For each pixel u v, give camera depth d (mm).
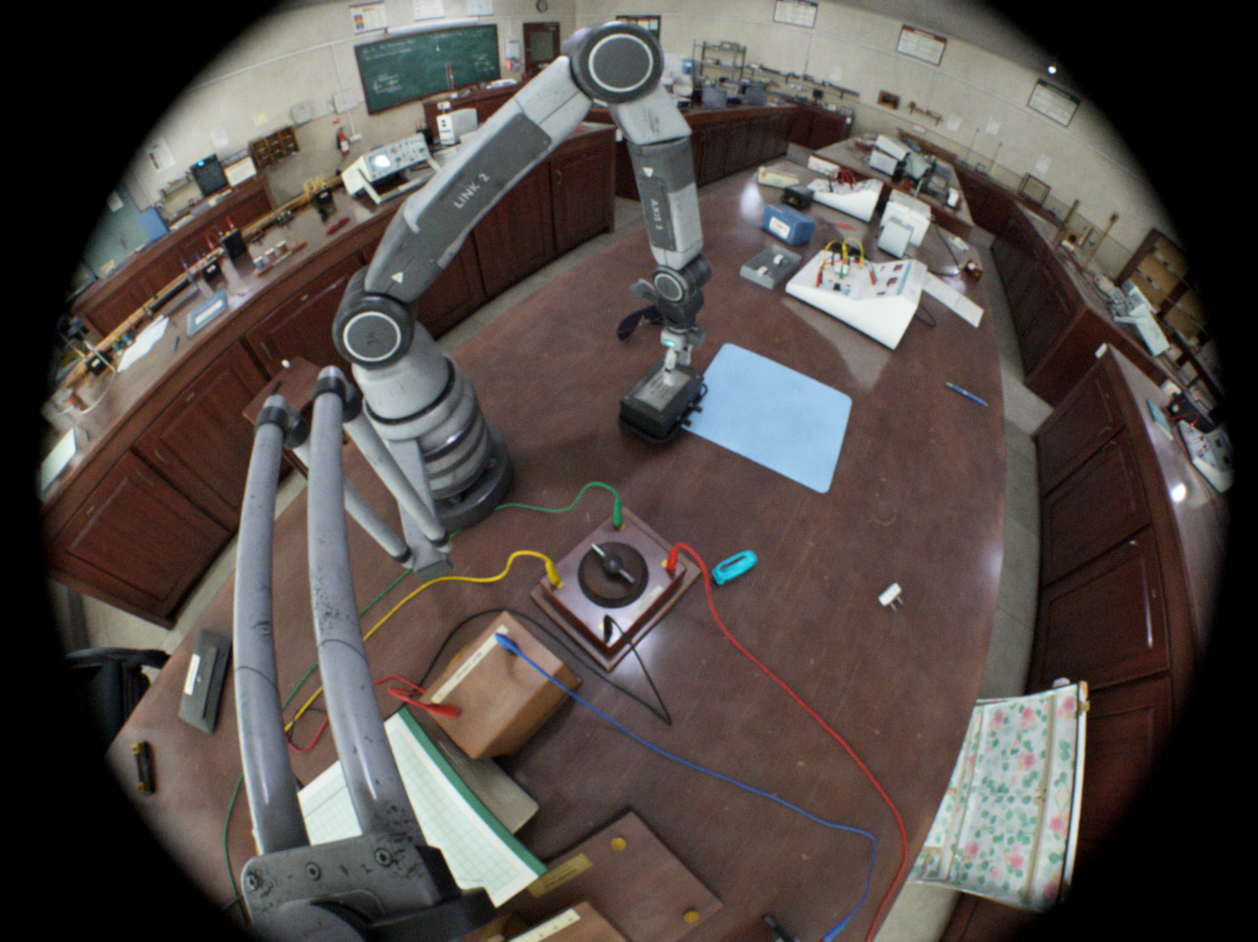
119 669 661
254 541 134
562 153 2069
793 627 578
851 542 655
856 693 521
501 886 258
